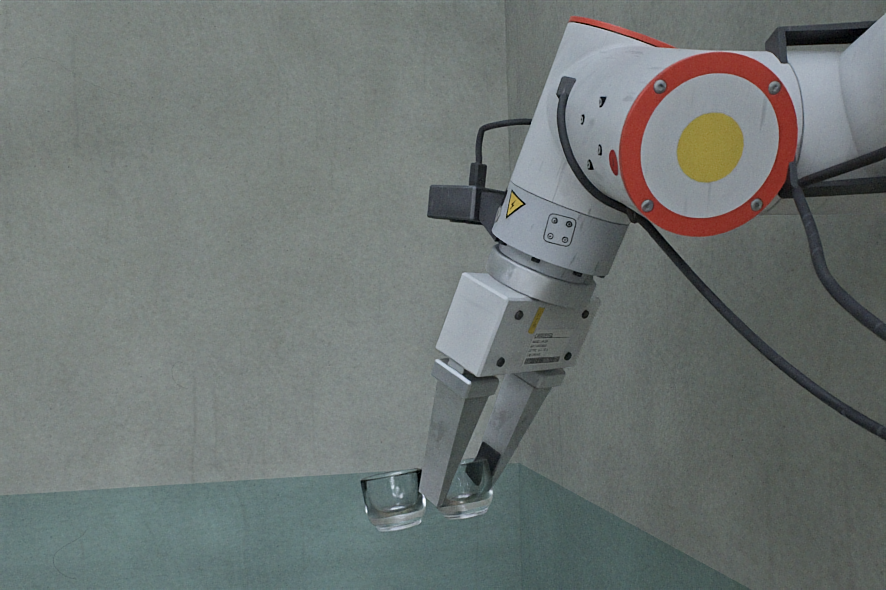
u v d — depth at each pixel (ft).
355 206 3.934
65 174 3.667
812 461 1.798
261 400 3.800
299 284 3.861
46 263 3.633
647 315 2.596
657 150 1.095
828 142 1.139
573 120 1.318
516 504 4.032
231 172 3.820
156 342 3.715
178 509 3.701
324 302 3.881
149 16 3.775
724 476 2.159
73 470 3.617
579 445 3.215
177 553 3.691
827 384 1.744
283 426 3.815
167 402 3.713
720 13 2.137
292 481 3.812
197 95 3.804
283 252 3.852
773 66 1.155
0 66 3.632
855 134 1.134
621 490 2.821
